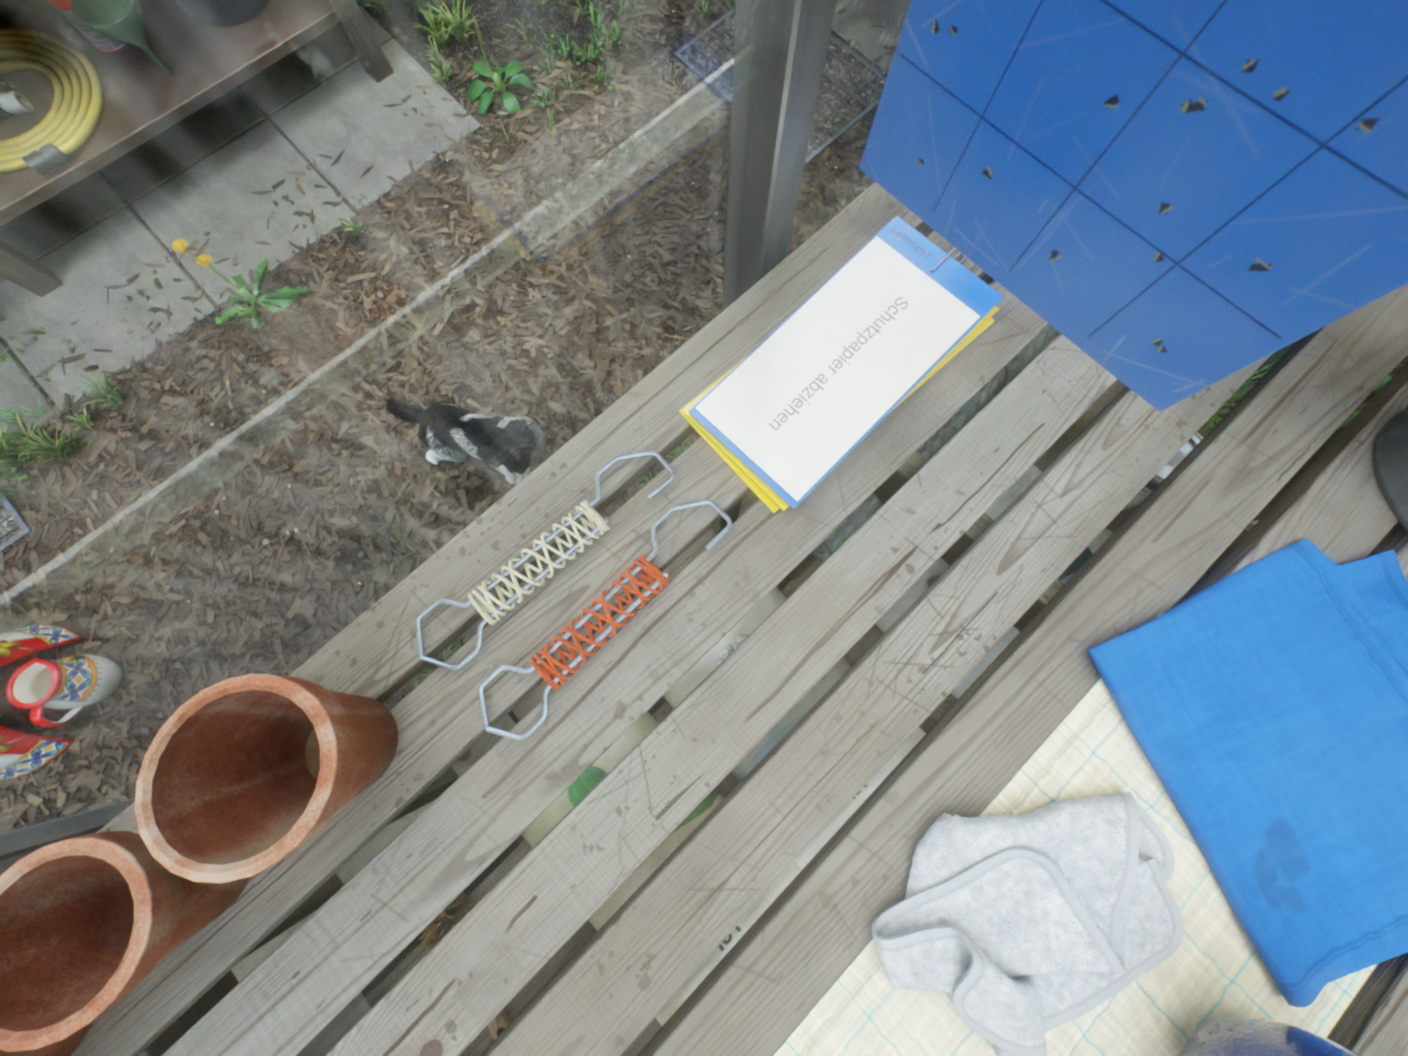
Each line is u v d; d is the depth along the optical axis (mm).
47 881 264
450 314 1297
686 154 1400
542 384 1257
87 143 1206
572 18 1501
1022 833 298
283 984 301
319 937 305
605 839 316
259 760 296
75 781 1067
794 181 356
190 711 254
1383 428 367
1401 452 351
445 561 353
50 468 1213
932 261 387
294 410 1241
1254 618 339
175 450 1219
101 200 1364
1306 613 340
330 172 1385
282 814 286
